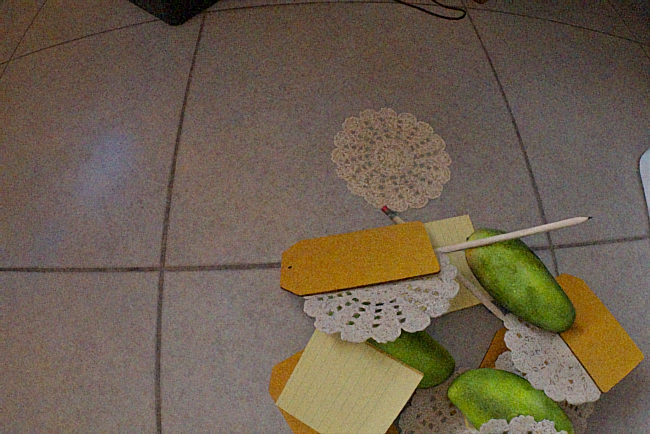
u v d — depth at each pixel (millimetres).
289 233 452
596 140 513
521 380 321
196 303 419
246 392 382
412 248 401
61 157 500
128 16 630
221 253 443
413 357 347
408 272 374
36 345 391
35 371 378
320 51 570
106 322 408
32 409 357
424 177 479
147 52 581
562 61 582
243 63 561
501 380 323
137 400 374
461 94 538
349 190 474
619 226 455
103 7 652
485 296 415
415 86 542
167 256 441
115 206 467
